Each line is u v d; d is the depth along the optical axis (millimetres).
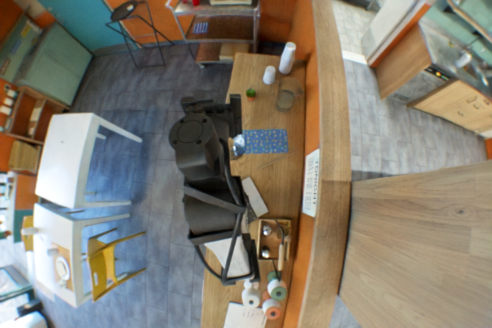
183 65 1931
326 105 593
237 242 240
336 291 487
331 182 548
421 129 1789
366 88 1873
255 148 823
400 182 317
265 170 808
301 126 842
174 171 1717
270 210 779
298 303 568
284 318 693
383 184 380
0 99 834
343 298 449
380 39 1551
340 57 632
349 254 488
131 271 1538
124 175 1713
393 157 1728
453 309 120
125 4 1218
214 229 216
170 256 1576
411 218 268
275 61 907
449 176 191
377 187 404
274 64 904
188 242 1602
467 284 115
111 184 1696
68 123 1030
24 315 939
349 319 1433
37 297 1367
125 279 1223
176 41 1941
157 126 1800
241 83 883
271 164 812
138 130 1796
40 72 1186
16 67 976
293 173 805
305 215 695
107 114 1842
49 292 1408
